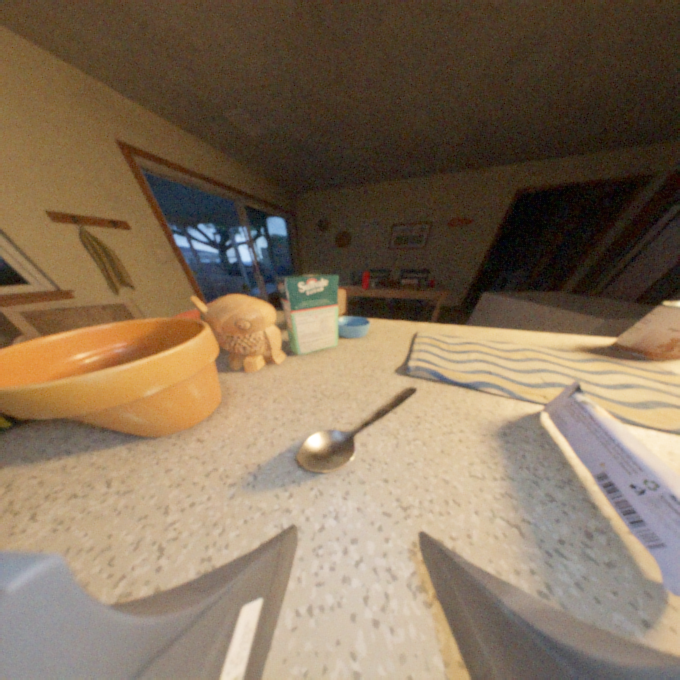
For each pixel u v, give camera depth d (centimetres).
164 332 21.7
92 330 18.3
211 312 23.1
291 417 20.7
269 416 20.9
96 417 13.2
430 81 119.2
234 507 13.2
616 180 209.5
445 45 99.2
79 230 121.9
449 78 117.4
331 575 10.3
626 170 204.1
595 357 31.3
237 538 11.7
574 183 219.6
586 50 102.6
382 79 117.4
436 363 30.4
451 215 271.9
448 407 21.8
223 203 360.7
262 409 21.9
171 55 102.1
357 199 295.4
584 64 110.1
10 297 103.8
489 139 178.3
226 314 22.3
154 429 16.8
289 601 9.5
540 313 133.7
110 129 124.5
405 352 34.8
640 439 17.6
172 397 15.5
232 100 131.1
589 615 9.0
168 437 18.5
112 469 15.7
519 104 138.1
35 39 94.0
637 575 10.1
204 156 179.3
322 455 16.2
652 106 141.7
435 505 13.1
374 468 15.5
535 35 95.3
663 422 19.1
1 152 94.7
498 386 24.5
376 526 12.1
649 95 132.0
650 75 117.3
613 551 11.0
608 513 12.6
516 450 16.8
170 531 12.0
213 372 19.7
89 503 13.5
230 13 85.2
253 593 5.1
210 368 18.7
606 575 10.1
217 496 13.8
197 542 11.6
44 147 104.8
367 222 309.4
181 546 11.4
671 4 84.3
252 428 19.4
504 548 11.1
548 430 18.7
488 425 19.3
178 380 14.4
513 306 154.3
